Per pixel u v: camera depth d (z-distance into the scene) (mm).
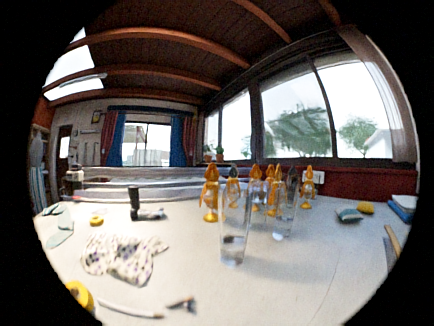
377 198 217
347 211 218
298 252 173
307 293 63
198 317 52
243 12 353
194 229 303
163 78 1439
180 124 2342
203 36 721
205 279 130
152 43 640
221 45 869
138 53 708
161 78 1426
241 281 126
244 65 1124
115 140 1558
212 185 362
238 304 78
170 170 676
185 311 59
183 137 2297
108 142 1402
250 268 156
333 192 541
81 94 660
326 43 275
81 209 193
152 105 2075
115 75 893
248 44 840
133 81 1256
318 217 310
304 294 64
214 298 90
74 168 252
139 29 307
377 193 224
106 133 1351
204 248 220
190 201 565
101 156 1350
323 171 619
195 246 224
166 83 1601
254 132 1249
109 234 168
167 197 538
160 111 2041
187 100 2104
